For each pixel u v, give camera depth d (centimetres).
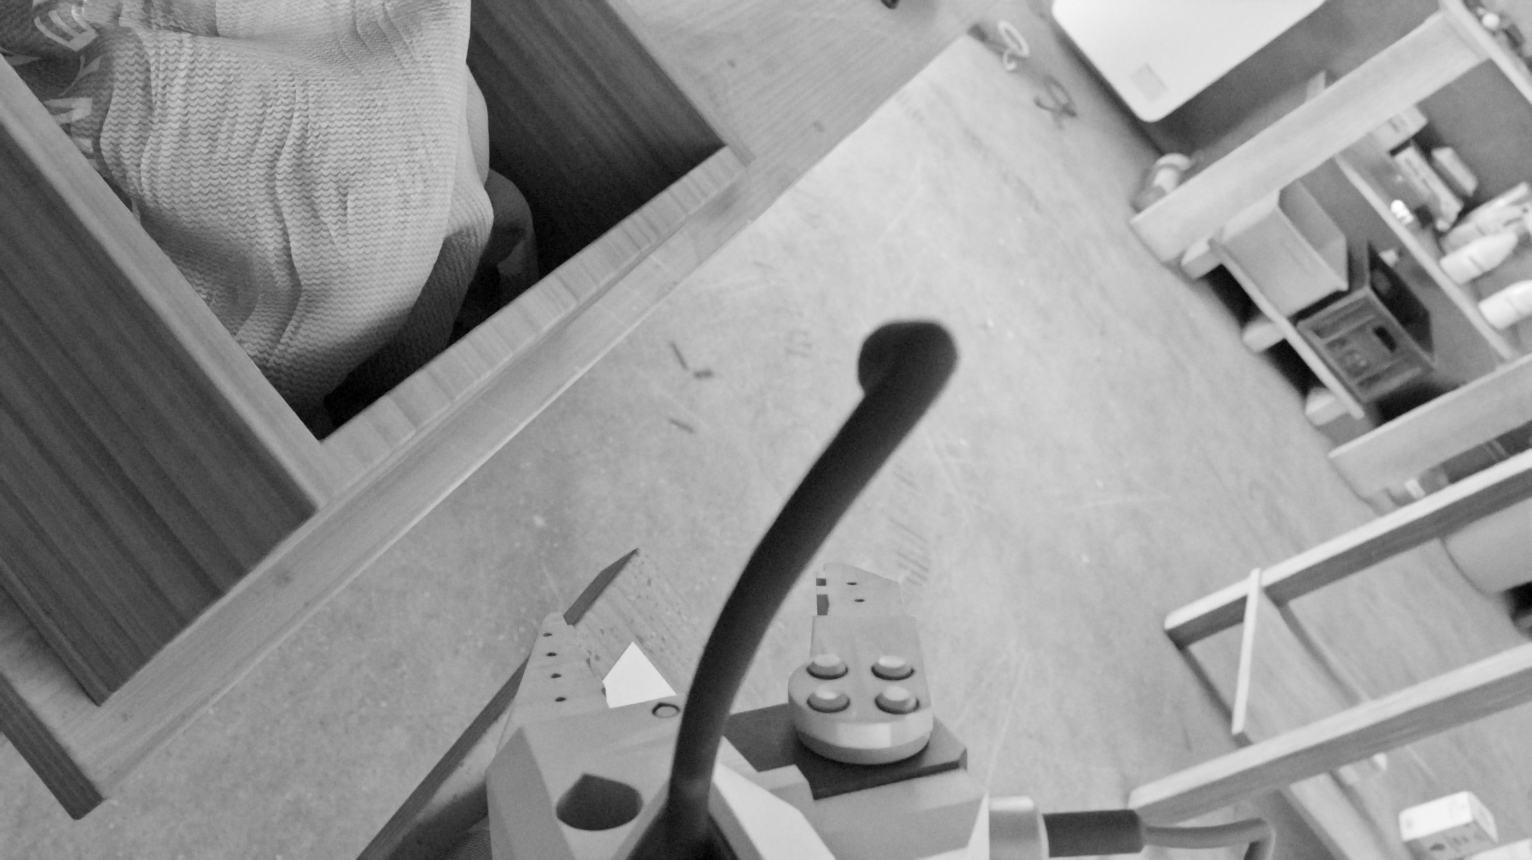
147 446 29.8
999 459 241.9
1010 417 253.7
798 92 81.9
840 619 22.3
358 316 35.1
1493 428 333.3
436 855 30.2
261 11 35.6
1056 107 373.7
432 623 143.1
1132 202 370.2
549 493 164.9
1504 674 172.0
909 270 260.7
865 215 261.7
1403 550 219.9
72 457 31.3
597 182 50.7
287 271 34.7
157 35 33.5
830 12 92.2
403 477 45.5
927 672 193.4
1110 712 218.8
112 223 28.5
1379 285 399.7
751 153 48.2
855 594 26.1
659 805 16.4
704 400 195.5
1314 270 350.6
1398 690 299.7
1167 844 19.4
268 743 124.0
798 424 207.4
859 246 253.0
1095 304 311.7
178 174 34.0
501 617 149.5
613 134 49.6
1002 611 214.9
